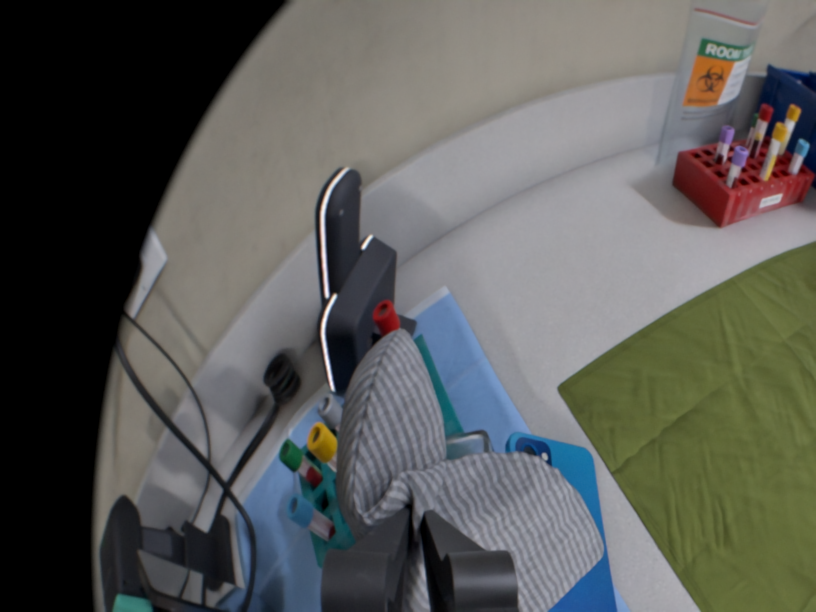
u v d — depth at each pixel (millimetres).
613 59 297
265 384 210
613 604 271
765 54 391
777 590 308
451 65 186
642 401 323
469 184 304
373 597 75
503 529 183
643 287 357
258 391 224
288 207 150
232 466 212
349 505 106
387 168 222
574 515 217
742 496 321
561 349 321
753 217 426
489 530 176
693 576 297
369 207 226
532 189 370
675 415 326
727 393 343
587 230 365
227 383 175
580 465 284
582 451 289
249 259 140
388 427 116
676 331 349
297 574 220
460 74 202
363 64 114
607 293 346
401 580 118
